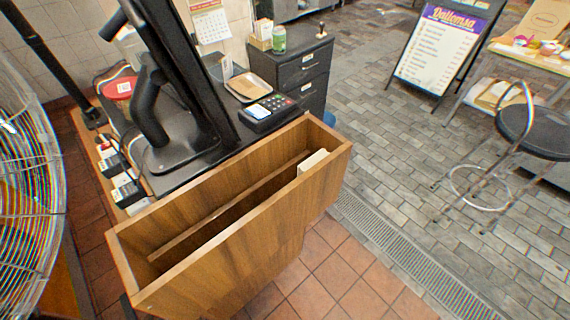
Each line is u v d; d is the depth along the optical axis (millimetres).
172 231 589
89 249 1561
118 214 619
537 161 1688
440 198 1786
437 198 1783
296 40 1243
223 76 841
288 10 3472
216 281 561
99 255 1537
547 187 1838
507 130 1111
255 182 711
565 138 1060
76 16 2189
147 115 545
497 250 1538
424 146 2120
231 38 1170
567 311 1322
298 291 1398
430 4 2104
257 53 1199
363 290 1397
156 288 413
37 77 2253
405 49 2365
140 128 561
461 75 2430
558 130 1094
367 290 1397
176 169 581
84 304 1221
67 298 1136
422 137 2188
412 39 2297
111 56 2536
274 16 3370
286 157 746
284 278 1442
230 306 1193
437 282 1420
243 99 751
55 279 1140
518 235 1600
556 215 1687
